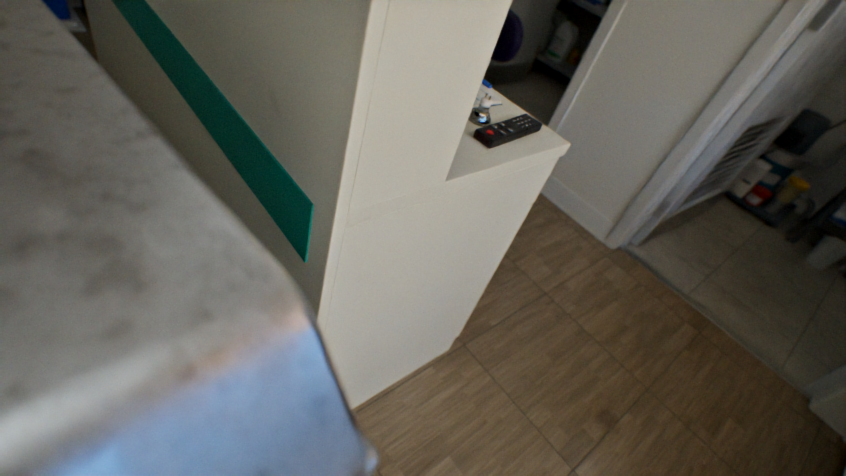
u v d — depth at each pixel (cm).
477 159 76.4
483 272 109.9
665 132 167.9
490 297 159.4
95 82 29.9
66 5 215.1
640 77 168.9
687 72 156.7
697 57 153.1
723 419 145.6
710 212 245.0
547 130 91.3
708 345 168.9
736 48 144.3
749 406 152.2
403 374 126.3
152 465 17.0
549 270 177.7
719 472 131.3
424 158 61.3
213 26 69.8
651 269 194.2
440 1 44.7
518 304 160.2
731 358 166.9
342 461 22.4
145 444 16.9
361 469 23.3
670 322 173.0
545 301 164.6
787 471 137.2
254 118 68.3
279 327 20.8
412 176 62.5
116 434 16.4
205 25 72.3
